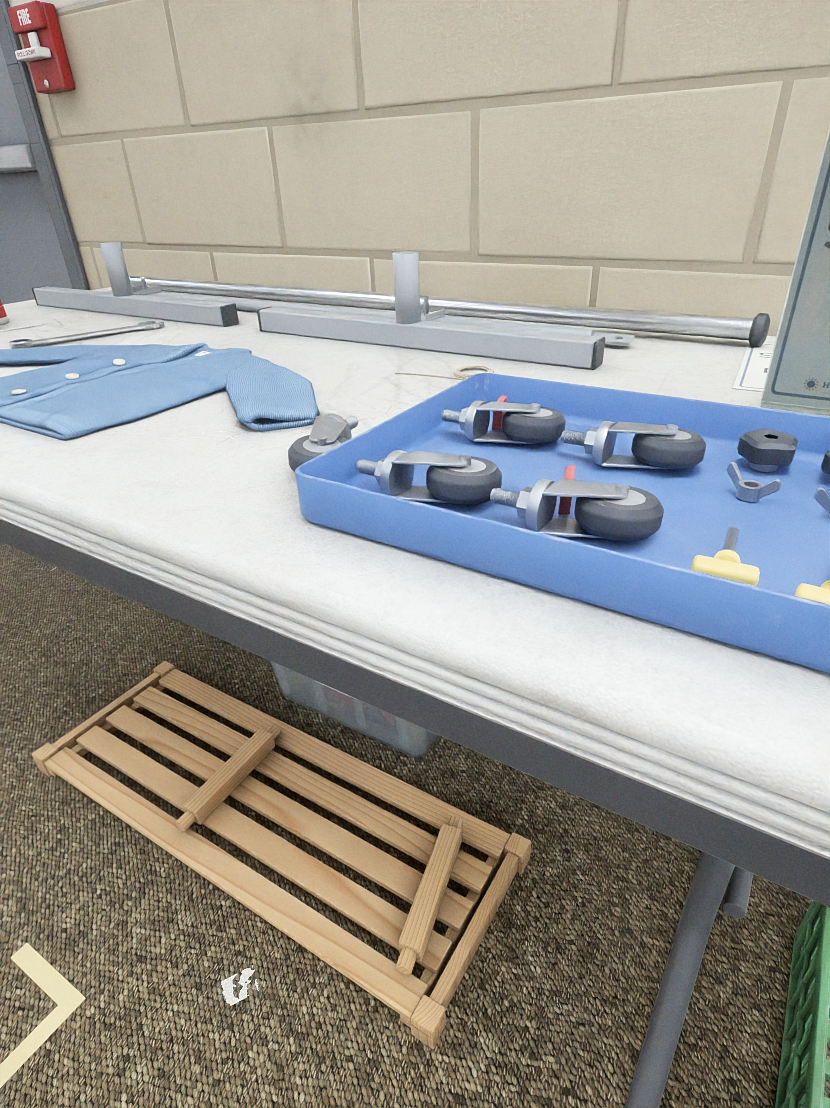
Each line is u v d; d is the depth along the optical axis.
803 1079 0.651
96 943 0.907
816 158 0.744
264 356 0.800
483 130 0.921
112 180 1.353
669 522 0.389
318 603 0.340
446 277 1.055
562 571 0.318
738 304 0.854
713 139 0.787
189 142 1.202
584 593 0.318
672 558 0.353
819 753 0.237
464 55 0.889
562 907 0.932
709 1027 0.797
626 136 0.833
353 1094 0.749
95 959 0.888
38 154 1.417
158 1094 0.754
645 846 1.012
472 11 0.859
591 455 0.484
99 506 0.438
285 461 0.499
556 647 0.295
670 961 0.614
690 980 0.602
